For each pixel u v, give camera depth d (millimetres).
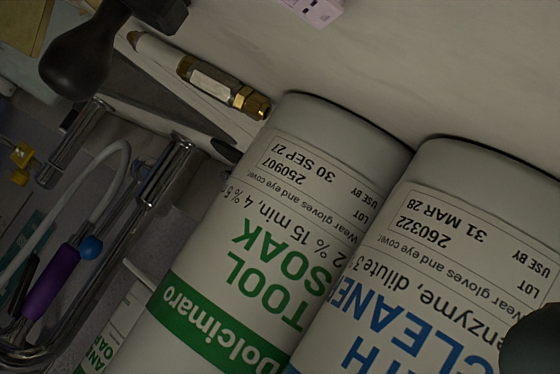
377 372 263
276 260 339
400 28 239
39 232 1048
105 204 986
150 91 853
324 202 344
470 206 276
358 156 348
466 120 277
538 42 195
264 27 325
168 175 884
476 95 251
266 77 401
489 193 275
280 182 353
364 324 275
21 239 1246
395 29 243
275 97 430
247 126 572
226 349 331
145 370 340
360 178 346
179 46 463
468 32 214
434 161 297
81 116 1126
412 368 260
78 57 335
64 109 1429
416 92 283
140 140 1100
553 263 263
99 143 1207
